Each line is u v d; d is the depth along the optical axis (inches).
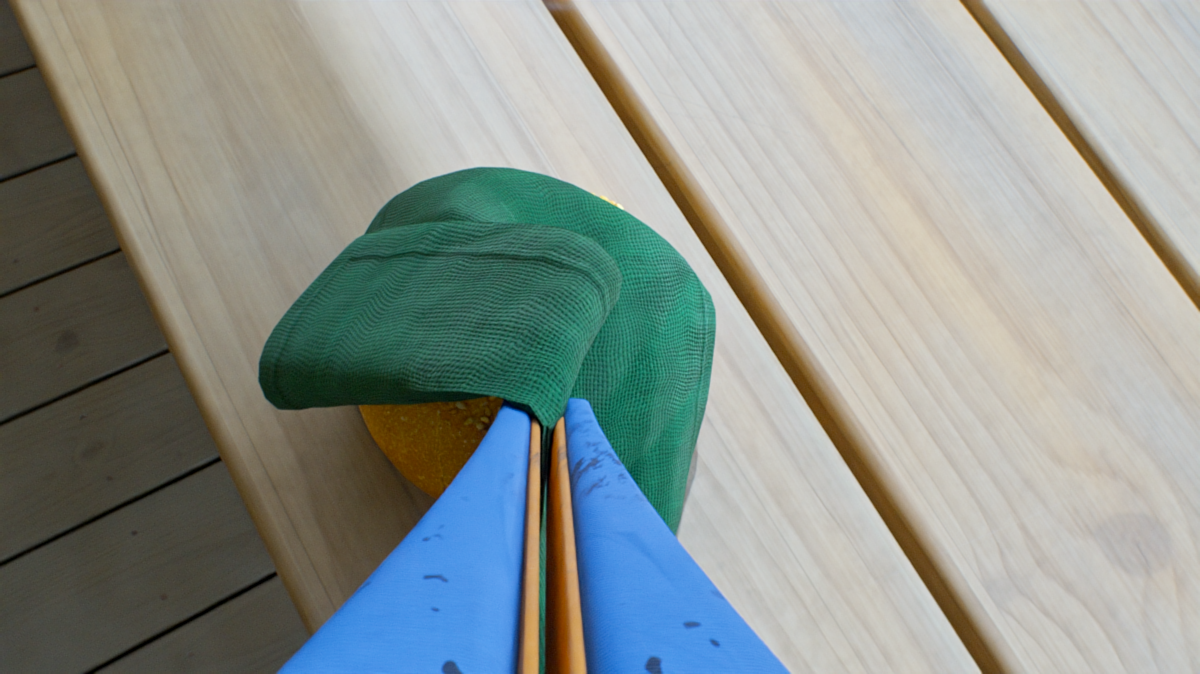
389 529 7.23
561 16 9.87
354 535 7.15
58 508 36.92
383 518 7.25
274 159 8.18
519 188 6.53
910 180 9.78
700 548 7.74
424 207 6.40
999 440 8.83
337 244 8.02
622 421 6.72
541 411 4.10
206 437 39.31
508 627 2.24
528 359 4.32
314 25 8.80
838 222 9.36
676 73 9.60
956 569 8.23
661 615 2.31
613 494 3.17
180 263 7.64
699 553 7.72
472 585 2.35
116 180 7.78
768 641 7.58
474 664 1.99
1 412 37.75
